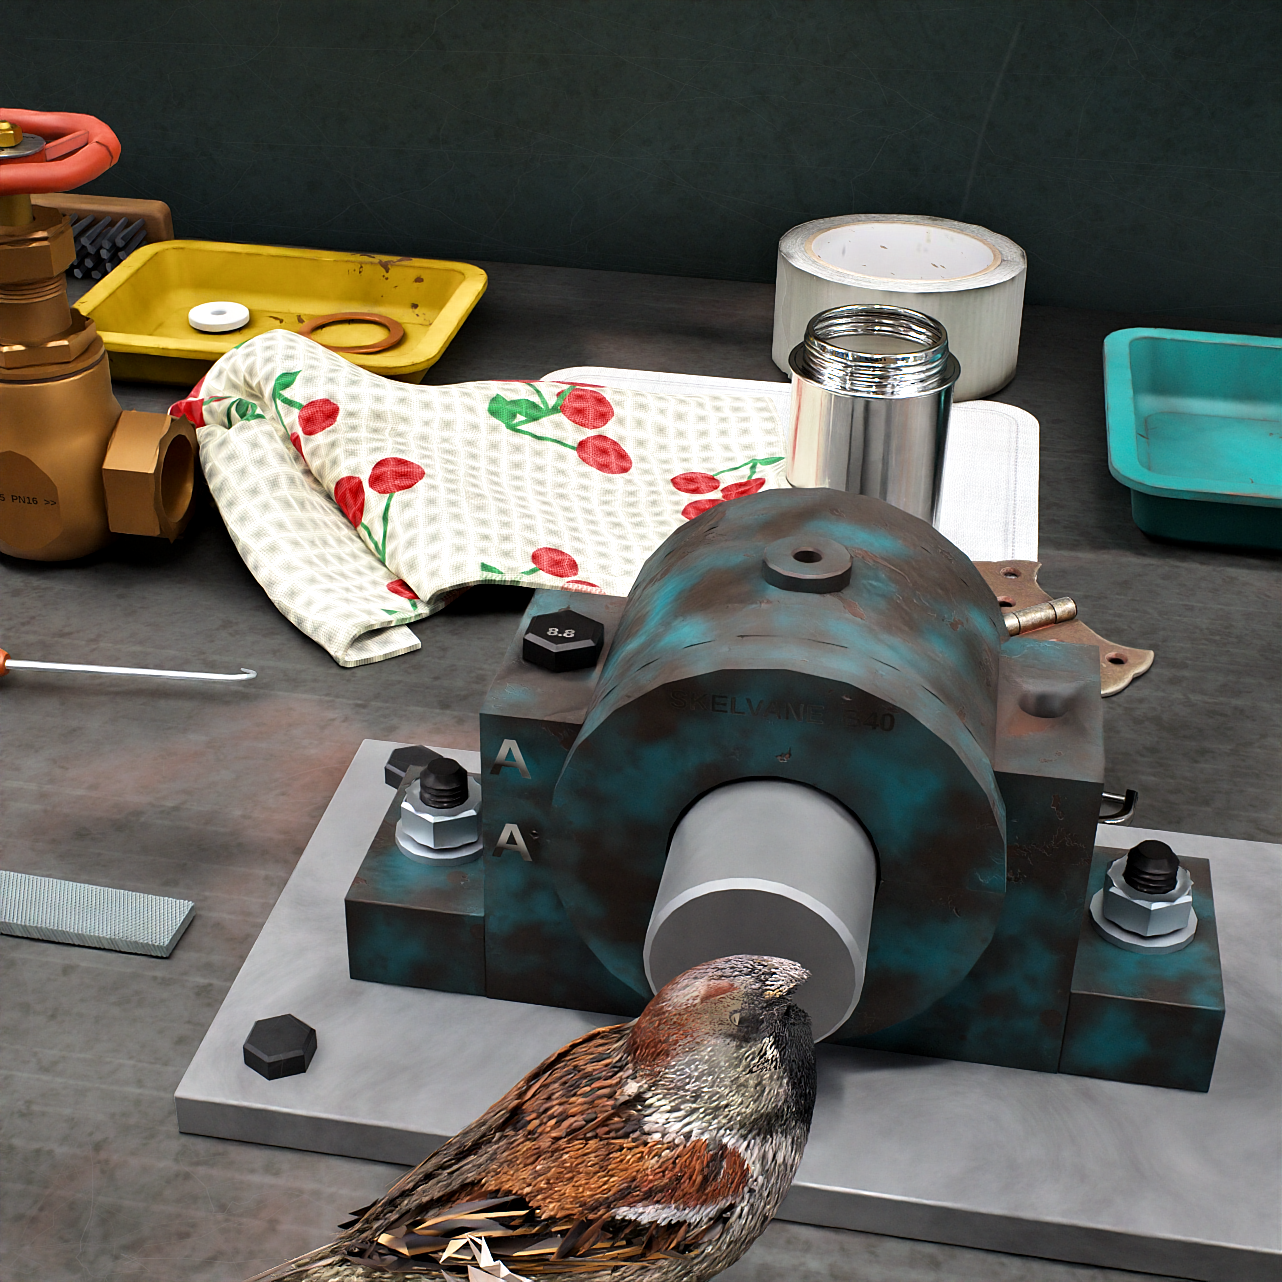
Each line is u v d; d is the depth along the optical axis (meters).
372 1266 0.356
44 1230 0.439
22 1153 0.459
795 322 0.827
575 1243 0.341
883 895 0.436
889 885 0.435
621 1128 0.340
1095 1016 0.460
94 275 0.927
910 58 0.893
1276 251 0.907
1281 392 0.815
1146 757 0.606
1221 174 0.894
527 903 0.472
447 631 0.663
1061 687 0.461
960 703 0.432
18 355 0.654
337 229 0.981
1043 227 0.920
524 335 0.883
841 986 0.406
